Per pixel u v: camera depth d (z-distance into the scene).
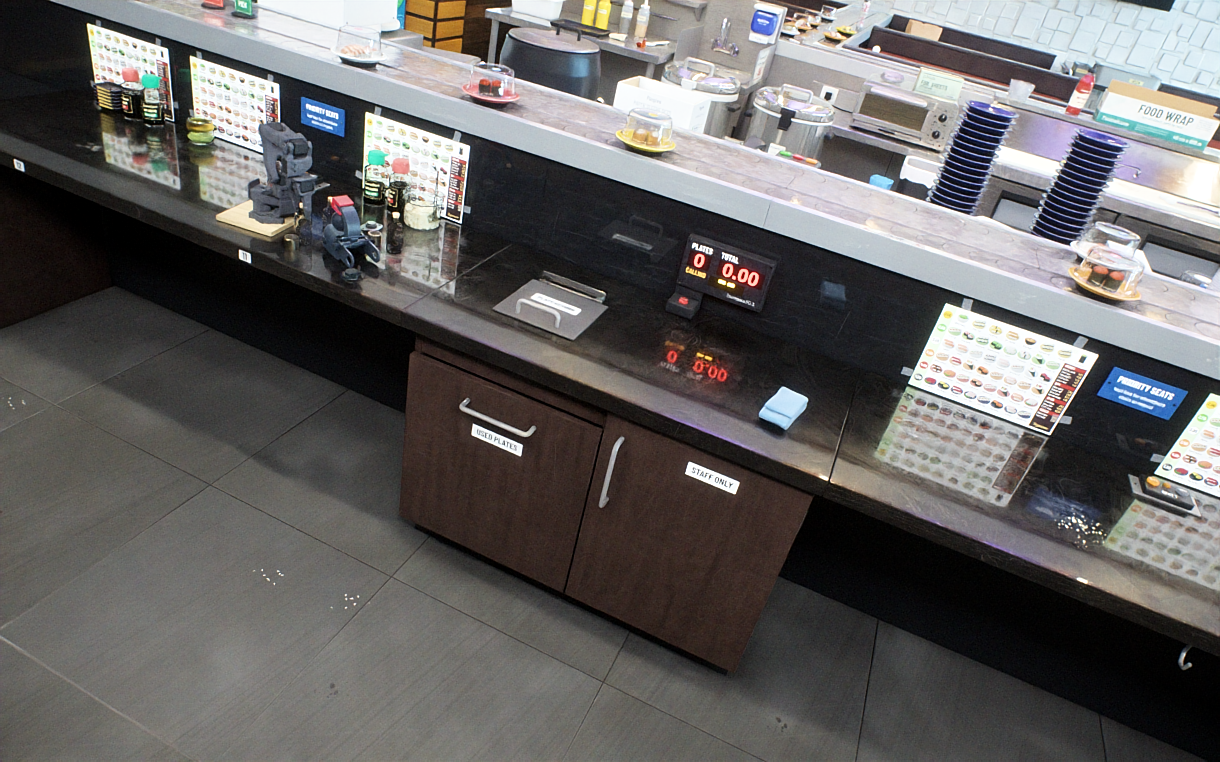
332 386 2.662
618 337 1.811
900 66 4.321
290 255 1.851
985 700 2.041
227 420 2.416
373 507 2.224
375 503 2.239
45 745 1.513
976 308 1.749
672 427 1.581
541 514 1.865
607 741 1.750
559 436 1.739
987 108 2.245
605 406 1.624
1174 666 1.929
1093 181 2.150
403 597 1.981
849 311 1.868
